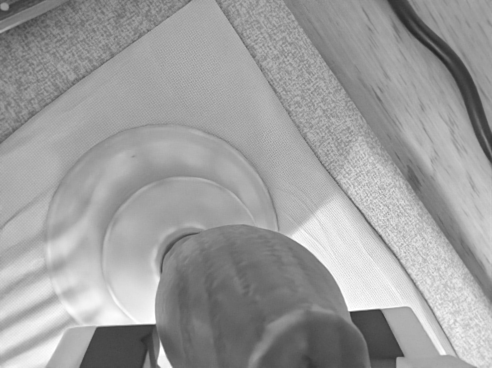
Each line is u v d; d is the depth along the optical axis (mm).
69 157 205
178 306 74
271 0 223
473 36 269
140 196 158
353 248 232
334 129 230
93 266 177
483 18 270
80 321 201
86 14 206
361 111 257
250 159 221
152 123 212
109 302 180
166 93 212
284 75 224
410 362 81
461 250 271
